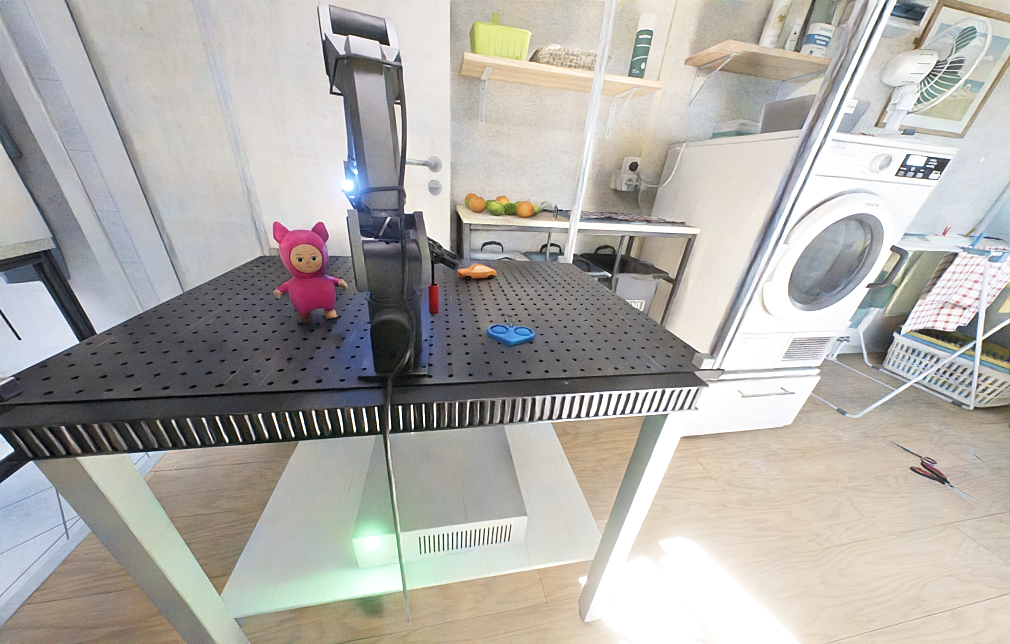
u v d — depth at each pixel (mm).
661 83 1139
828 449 1424
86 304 1386
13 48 954
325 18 343
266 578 652
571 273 851
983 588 942
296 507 790
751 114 1442
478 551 727
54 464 346
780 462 1335
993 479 1331
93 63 928
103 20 864
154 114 966
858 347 2333
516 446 1017
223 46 923
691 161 1274
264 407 320
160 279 1214
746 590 895
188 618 509
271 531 735
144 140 991
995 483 1312
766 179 987
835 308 1144
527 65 1045
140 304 1343
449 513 691
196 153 1024
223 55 930
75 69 927
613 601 850
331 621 773
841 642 804
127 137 1014
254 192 747
